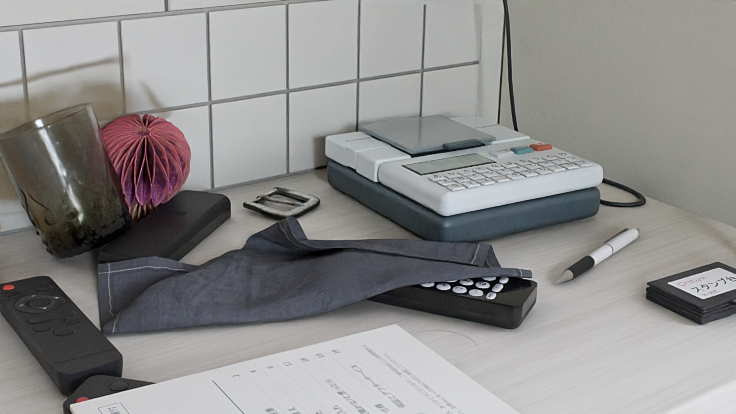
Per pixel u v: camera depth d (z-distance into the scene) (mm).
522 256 847
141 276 774
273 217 913
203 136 955
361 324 727
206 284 743
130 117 870
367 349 648
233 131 973
